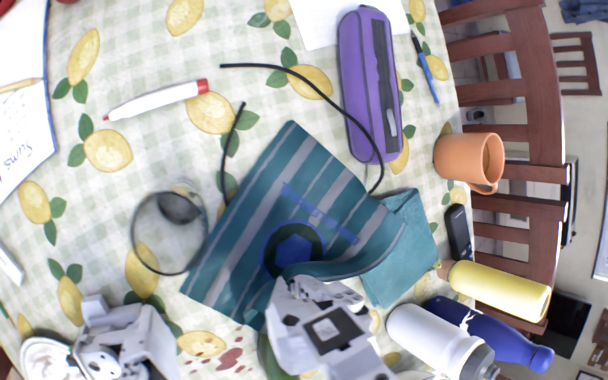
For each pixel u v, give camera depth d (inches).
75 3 3.16
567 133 56.59
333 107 12.26
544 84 16.68
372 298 14.86
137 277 7.74
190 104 8.33
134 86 6.64
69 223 5.50
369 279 14.13
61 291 5.09
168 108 7.80
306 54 10.88
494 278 14.07
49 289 4.59
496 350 13.85
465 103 59.49
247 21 8.85
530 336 79.72
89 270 6.20
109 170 6.61
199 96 8.49
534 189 64.39
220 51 8.54
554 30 46.47
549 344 72.03
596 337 59.11
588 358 67.05
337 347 4.55
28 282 3.64
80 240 5.91
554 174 18.50
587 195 57.50
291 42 10.31
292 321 6.19
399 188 15.64
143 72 6.74
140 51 6.38
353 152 12.77
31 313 3.51
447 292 20.78
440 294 20.19
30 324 3.31
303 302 6.81
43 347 3.47
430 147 16.75
